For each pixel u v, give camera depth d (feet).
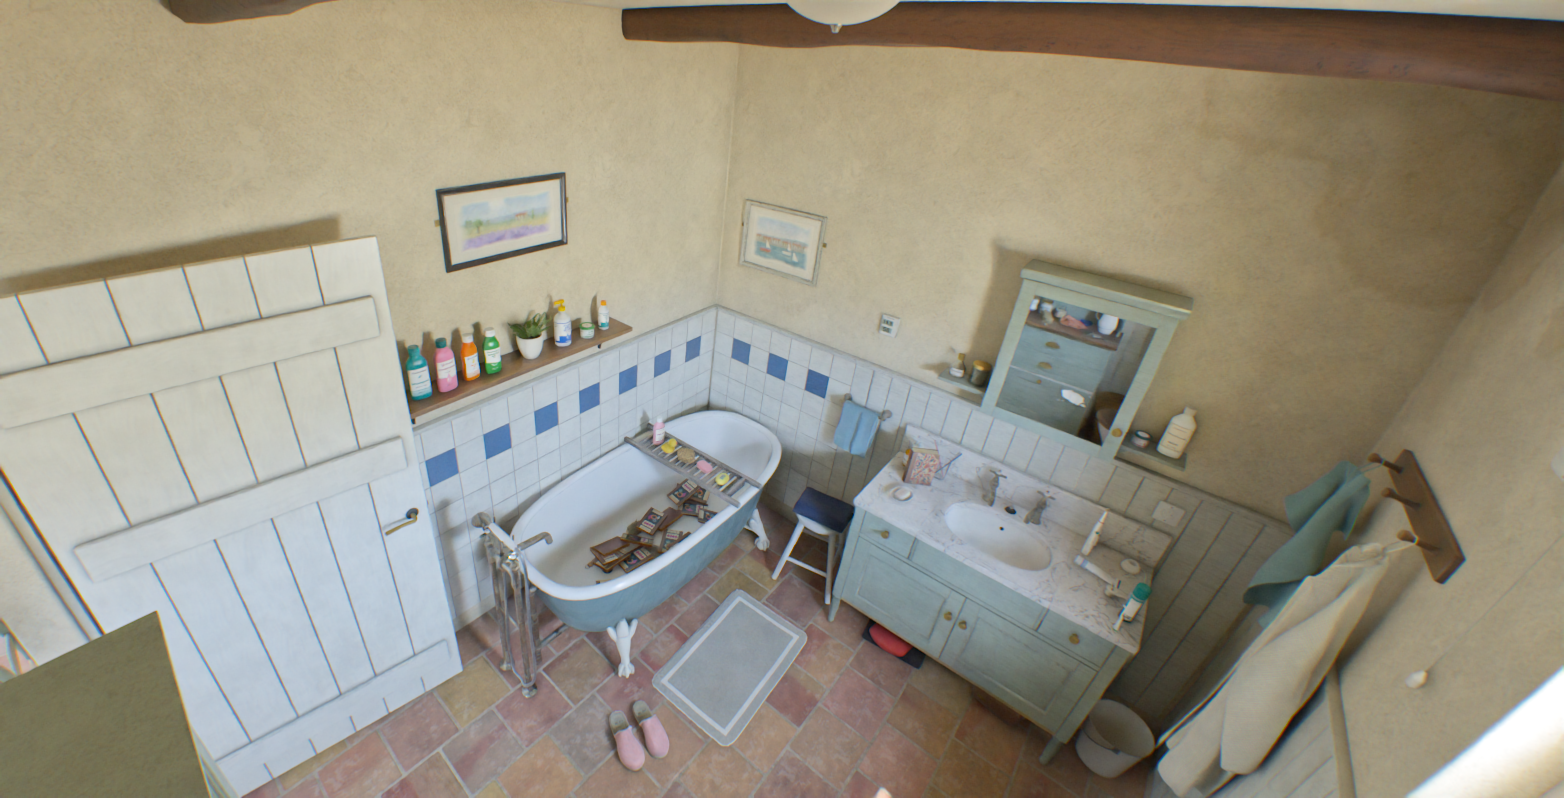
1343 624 4.181
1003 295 7.565
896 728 7.914
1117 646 6.285
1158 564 7.108
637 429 10.742
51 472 4.394
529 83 6.752
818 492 9.984
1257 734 4.641
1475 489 3.735
